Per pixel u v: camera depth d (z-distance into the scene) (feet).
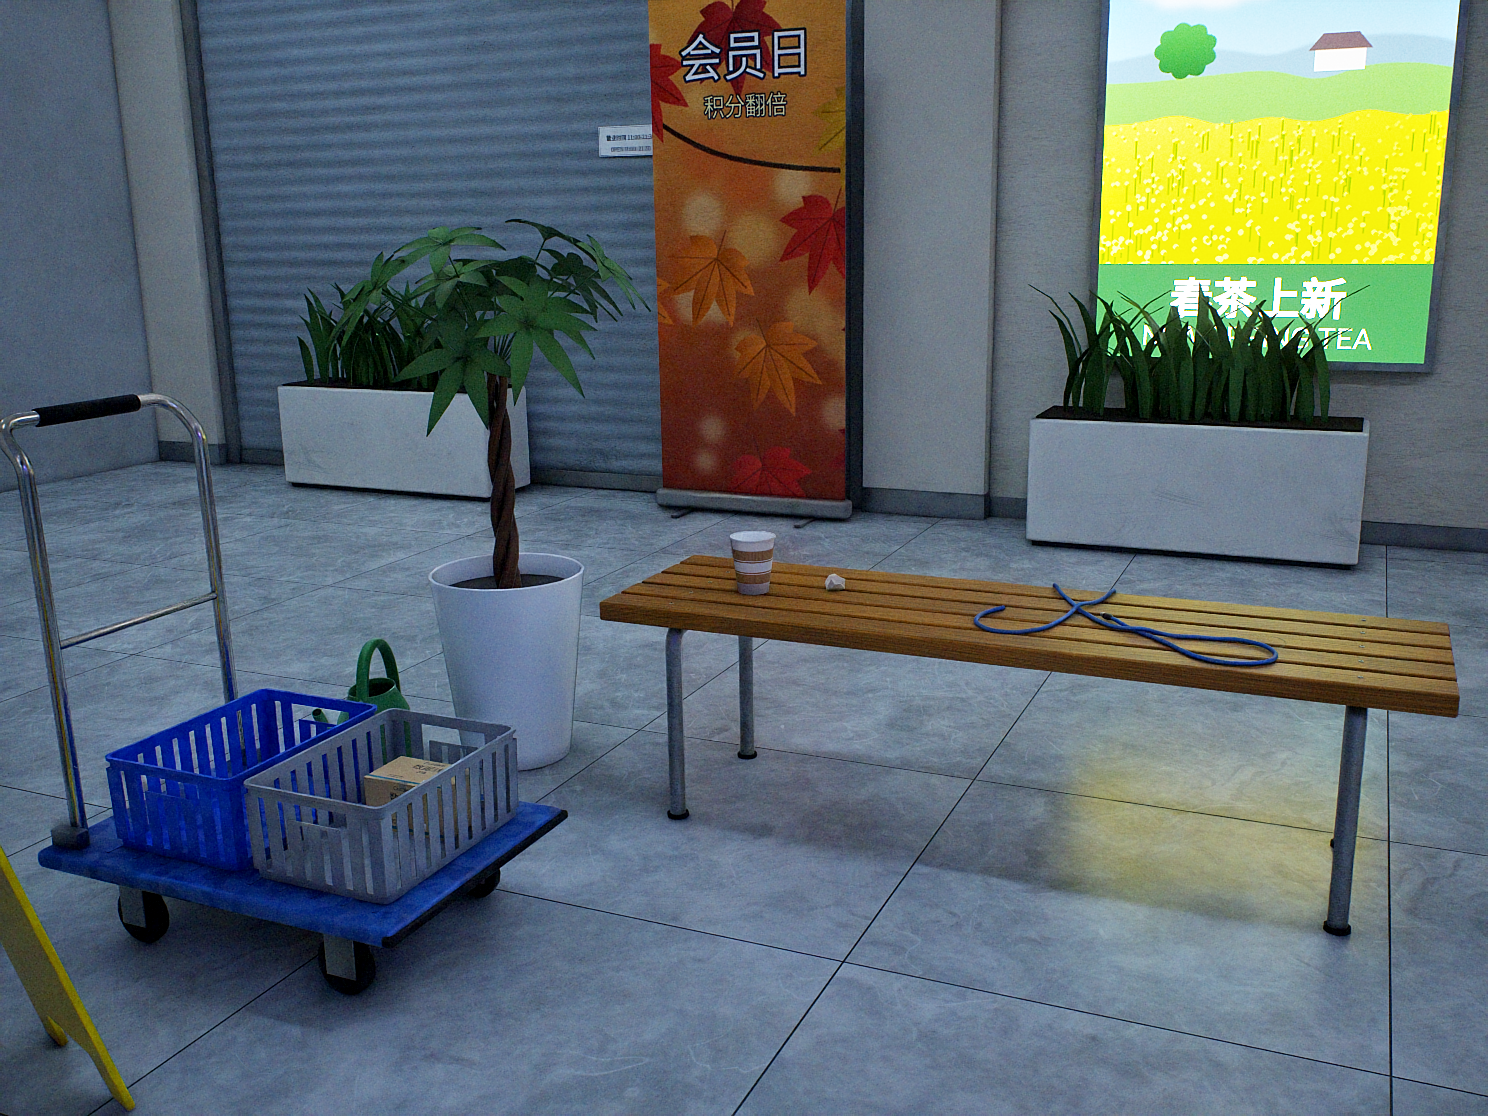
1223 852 8.478
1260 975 7.106
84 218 21.592
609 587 14.818
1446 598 13.938
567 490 20.203
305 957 7.415
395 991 7.074
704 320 18.037
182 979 7.216
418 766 7.745
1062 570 15.253
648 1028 6.718
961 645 7.915
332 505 19.367
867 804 9.245
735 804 9.276
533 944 7.515
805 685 11.619
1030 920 7.694
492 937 7.595
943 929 7.610
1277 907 7.798
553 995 7.017
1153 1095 6.152
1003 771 9.761
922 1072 6.341
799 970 7.217
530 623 9.530
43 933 5.774
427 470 19.671
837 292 17.227
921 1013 6.811
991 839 8.700
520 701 9.695
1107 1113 6.033
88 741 10.585
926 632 8.086
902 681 11.684
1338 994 6.924
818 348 17.492
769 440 18.046
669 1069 6.391
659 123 17.677
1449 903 7.815
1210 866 8.299
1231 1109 6.048
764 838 8.760
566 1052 6.533
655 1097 6.189
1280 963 7.217
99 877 7.308
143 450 23.008
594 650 12.650
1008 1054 6.468
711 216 17.675
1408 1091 6.154
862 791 9.456
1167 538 15.725
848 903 7.914
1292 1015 6.749
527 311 8.897
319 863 6.919
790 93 16.903
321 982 7.168
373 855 6.756
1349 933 7.495
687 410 18.427
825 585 9.029
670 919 7.762
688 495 18.562
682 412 18.464
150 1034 6.728
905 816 9.052
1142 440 15.594
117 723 10.961
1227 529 15.438
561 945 7.500
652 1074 6.356
